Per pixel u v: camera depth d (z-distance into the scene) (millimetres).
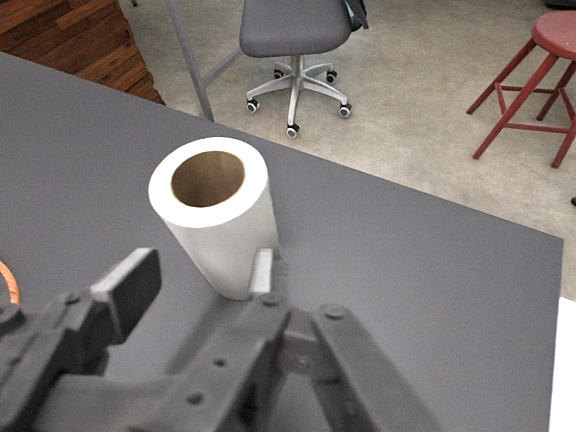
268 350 72
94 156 310
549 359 184
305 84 1457
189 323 210
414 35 1872
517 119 1407
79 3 951
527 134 1350
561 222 1099
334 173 277
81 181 292
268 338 76
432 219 244
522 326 195
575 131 1114
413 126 1425
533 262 218
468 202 1172
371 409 57
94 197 279
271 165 287
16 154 320
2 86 396
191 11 2260
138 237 252
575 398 175
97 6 999
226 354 64
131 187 283
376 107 1517
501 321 198
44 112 358
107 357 99
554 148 1295
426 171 1270
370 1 2164
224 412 51
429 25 1928
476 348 190
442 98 1524
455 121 1426
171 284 227
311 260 231
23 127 344
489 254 224
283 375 89
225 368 60
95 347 93
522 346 189
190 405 52
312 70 1493
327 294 215
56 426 55
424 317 202
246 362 62
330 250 234
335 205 257
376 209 252
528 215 1124
